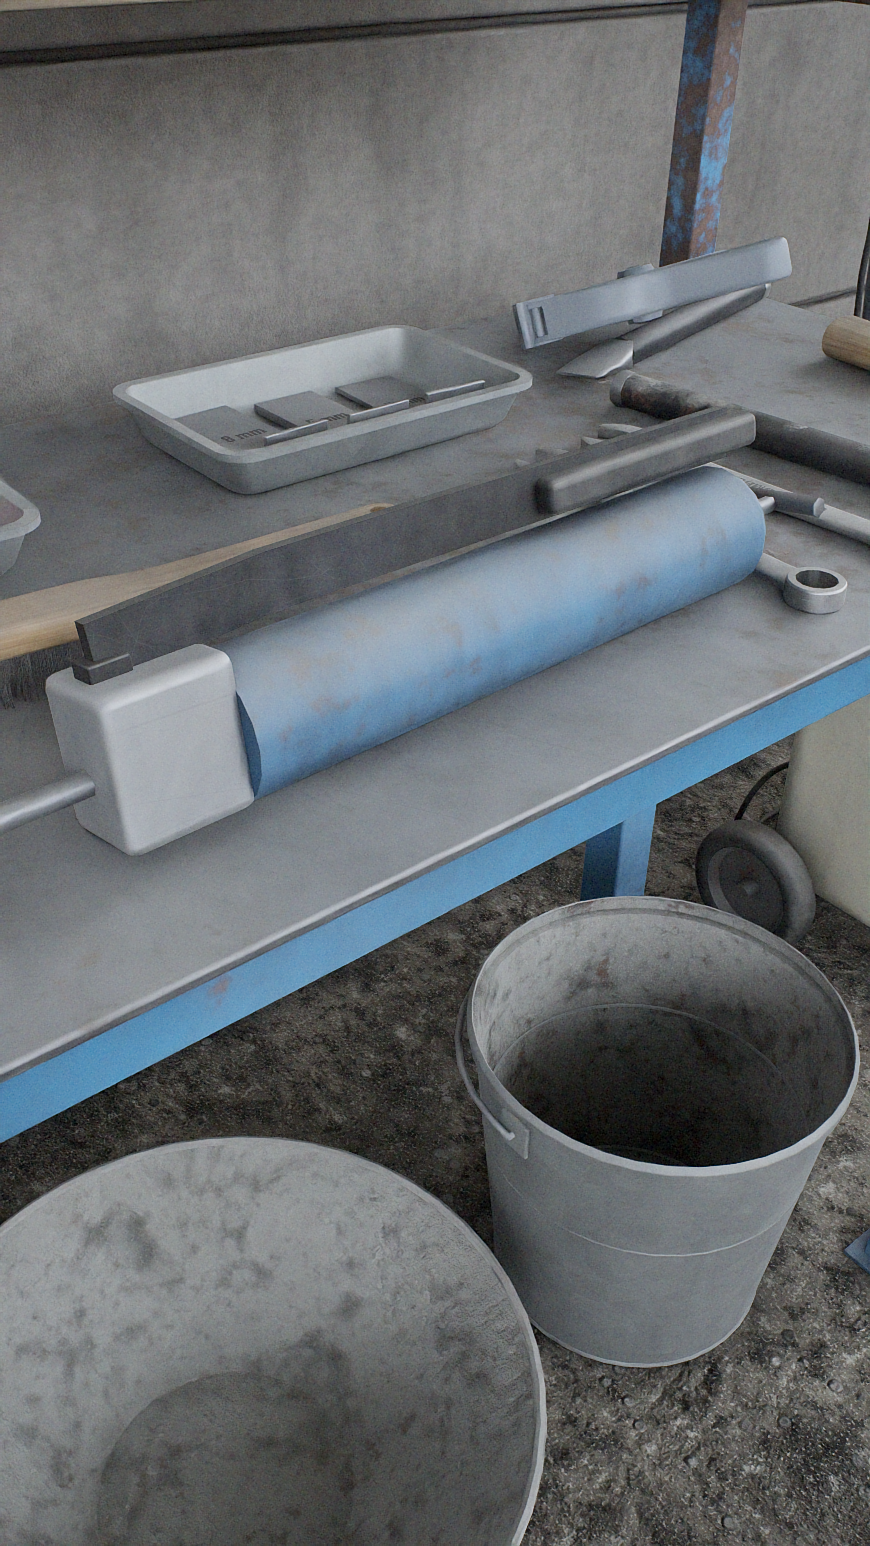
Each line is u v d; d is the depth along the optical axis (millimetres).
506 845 539
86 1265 1120
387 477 755
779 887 1503
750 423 623
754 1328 1183
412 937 1583
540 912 1625
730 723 567
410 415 751
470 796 512
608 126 1257
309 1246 1153
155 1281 1140
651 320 1002
